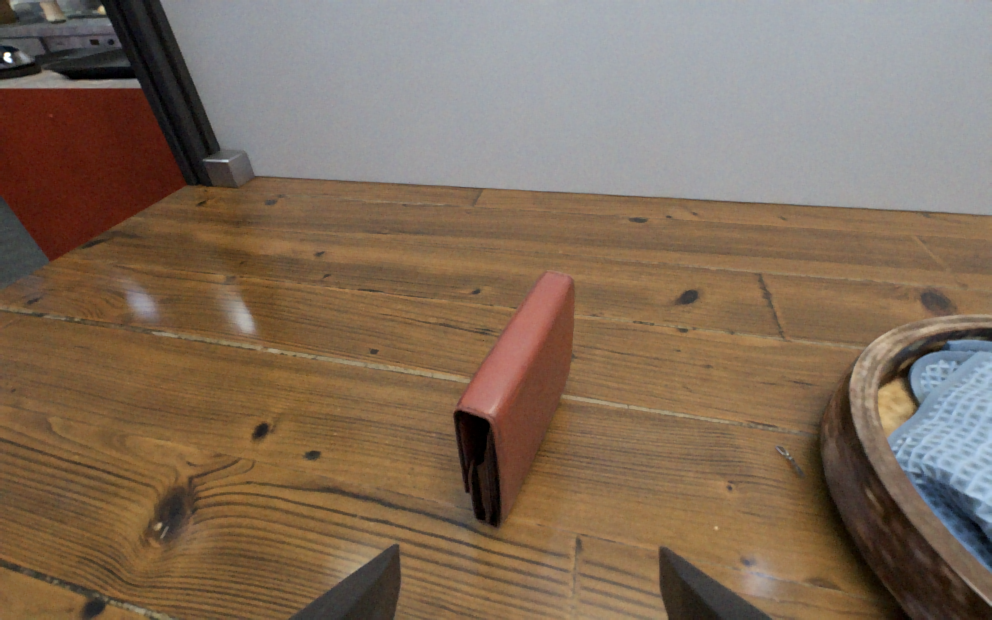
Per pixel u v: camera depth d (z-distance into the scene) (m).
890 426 0.249
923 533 0.174
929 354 0.264
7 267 2.254
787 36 0.397
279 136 0.583
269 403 0.308
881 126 0.418
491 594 0.210
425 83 0.498
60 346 0.368
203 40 0.532
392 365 0.329
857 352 0.312
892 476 0.192
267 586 0.218
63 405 0.317
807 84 0.413
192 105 0.571
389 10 0.464
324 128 0.561
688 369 0.309
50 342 0.372
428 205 0.528
